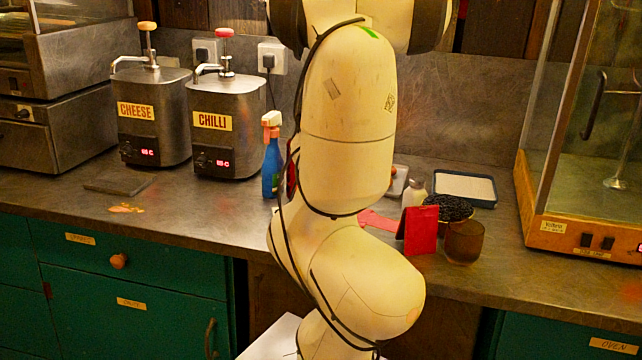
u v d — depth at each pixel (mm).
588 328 970
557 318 956
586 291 992
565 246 1083
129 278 1250
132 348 1363
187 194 1299
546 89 1422
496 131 1509
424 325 1108
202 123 1314
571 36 1355
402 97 1541
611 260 1069
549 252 1117
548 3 1336
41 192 1277
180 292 1227
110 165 1444
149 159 1390
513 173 1451
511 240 1157
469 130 1529
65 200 1243
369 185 555
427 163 1554
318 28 545
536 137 1485
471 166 1546
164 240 1139
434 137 1567
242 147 1332
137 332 1329
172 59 1662
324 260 607
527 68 1412
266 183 1274
